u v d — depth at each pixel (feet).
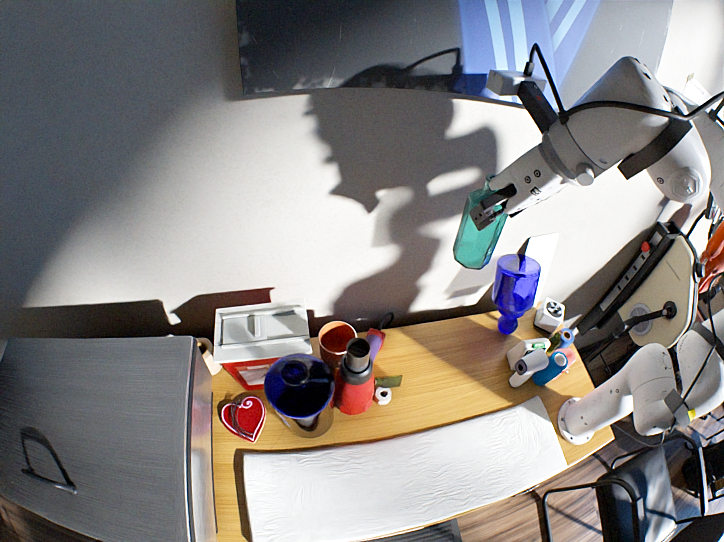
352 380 1.565
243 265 1.925
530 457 1.678
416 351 2.331
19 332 1.999
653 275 2.585
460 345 2.370
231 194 1.531
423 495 1.560
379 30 0.952
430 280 2.372
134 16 0.749
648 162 0.589
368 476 1.655
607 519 2.062
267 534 1.337
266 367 1.759
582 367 2.182
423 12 0.904
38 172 1.066
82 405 1.155
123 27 0.765
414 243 2.038
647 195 2.049
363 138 1.433
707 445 2.877
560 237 2.270
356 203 1.723
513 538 3.090
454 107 1.359
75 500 0.781
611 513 2.088
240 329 1.730
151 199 1.432
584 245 2.432
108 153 1.167
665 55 0.993
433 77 1.124
